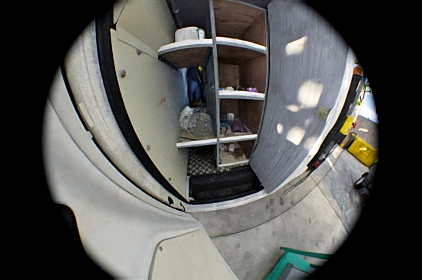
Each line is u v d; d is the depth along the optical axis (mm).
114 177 99
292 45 113
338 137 140
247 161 778
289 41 112
